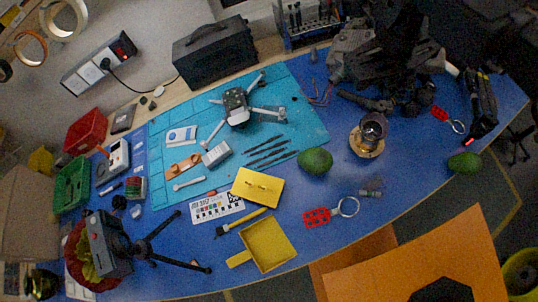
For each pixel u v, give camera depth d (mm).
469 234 300
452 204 975
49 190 501
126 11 460
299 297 898
